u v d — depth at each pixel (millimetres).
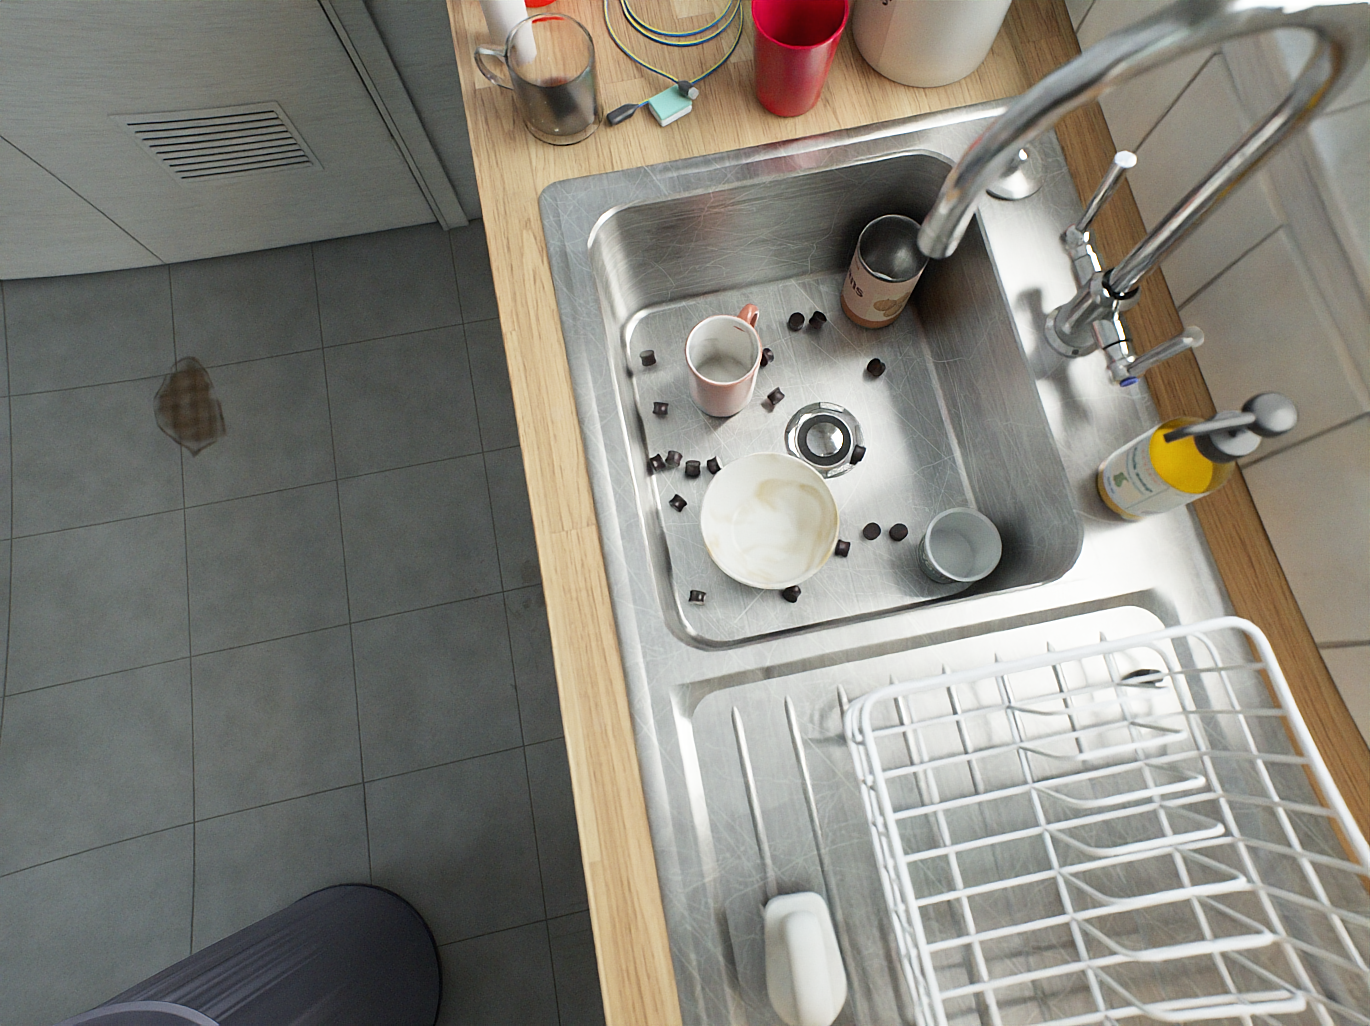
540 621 1569
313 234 1745
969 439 851
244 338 1720
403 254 1773
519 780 1495
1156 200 733
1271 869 620
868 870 620
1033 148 769
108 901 1450
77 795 1492
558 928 1434
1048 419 707
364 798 1488
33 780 1500
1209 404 714
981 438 825
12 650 1557
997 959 606
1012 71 802
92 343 1714
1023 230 755
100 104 1375
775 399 880
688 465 857
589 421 704
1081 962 585
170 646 1557
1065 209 760
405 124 1485
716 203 786
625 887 613
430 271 1763
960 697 653
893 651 661
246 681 1541
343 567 1596
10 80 1335
